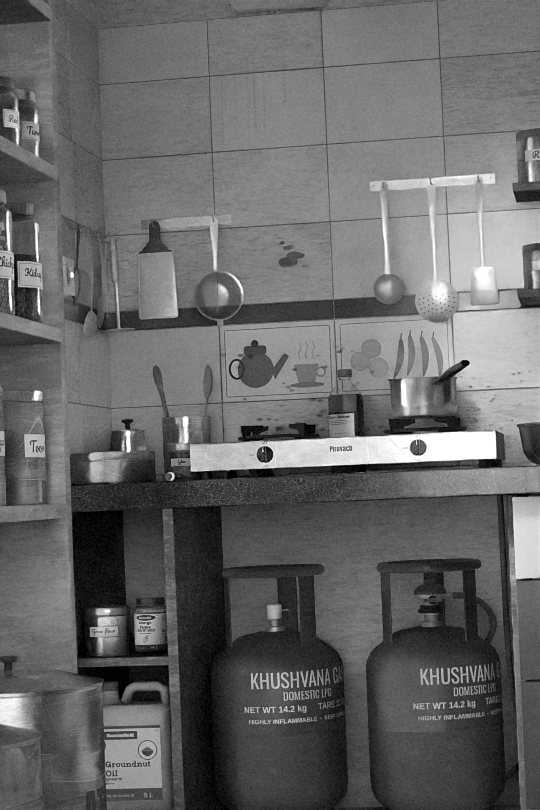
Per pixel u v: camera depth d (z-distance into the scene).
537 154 4.714
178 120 5.043
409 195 4.932
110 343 5.051
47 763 2.995
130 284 5.048
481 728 4.400
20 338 3.204
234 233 5.006
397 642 4.465
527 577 4.278
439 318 4.889
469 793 4.378
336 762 4.493
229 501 4.378
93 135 4.992
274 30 5.009
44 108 3.352
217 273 5.011
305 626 4.507
